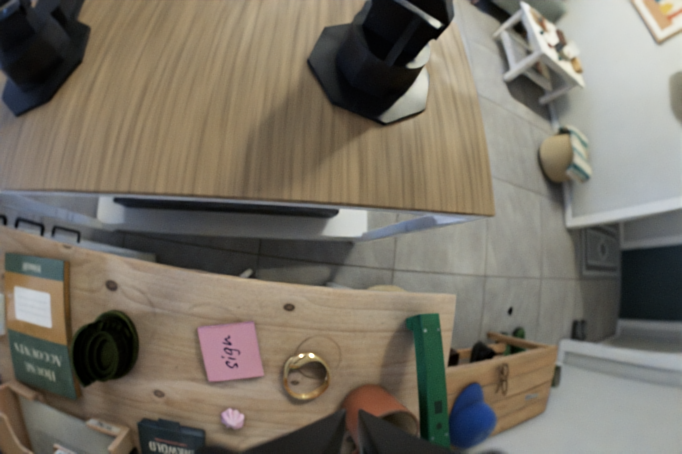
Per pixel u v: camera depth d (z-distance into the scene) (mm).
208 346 295
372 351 362
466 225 1341
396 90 370
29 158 225
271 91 344
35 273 224
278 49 356
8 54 152
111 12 283
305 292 350
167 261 934
